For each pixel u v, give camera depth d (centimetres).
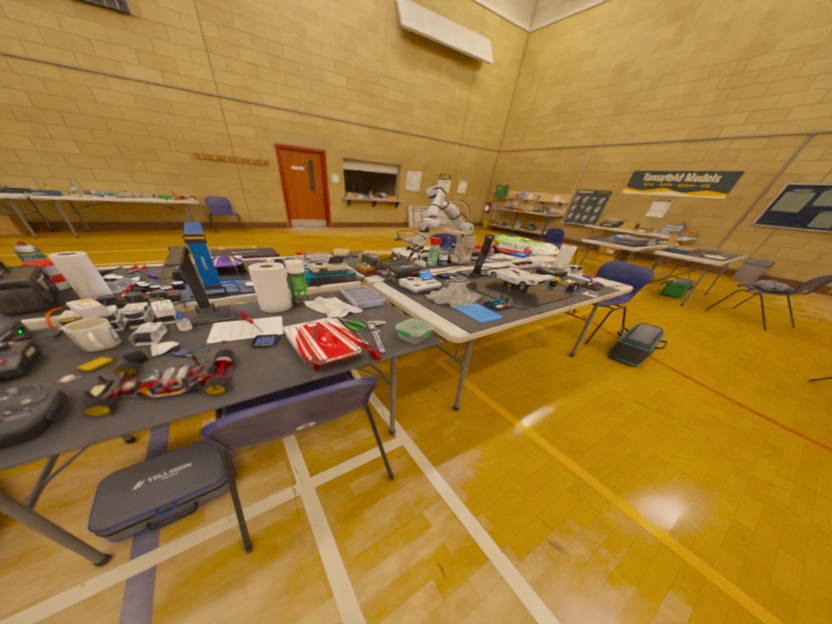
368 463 116.5
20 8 338.8
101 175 449.6
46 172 419.5
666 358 215.9
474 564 87.6
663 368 202.2
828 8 373.4
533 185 771.5
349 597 78.5
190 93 448.7
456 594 80.8
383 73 568.0
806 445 143.8
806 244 439.3
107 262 326.9
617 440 137.7
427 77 614.4
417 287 135.4
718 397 175.5
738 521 105.8
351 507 100.3
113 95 410.9
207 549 86.1
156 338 84.2
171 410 60.3
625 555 92.8
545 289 157.7
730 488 118.2
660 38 503.4
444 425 138.3
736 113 458.6
